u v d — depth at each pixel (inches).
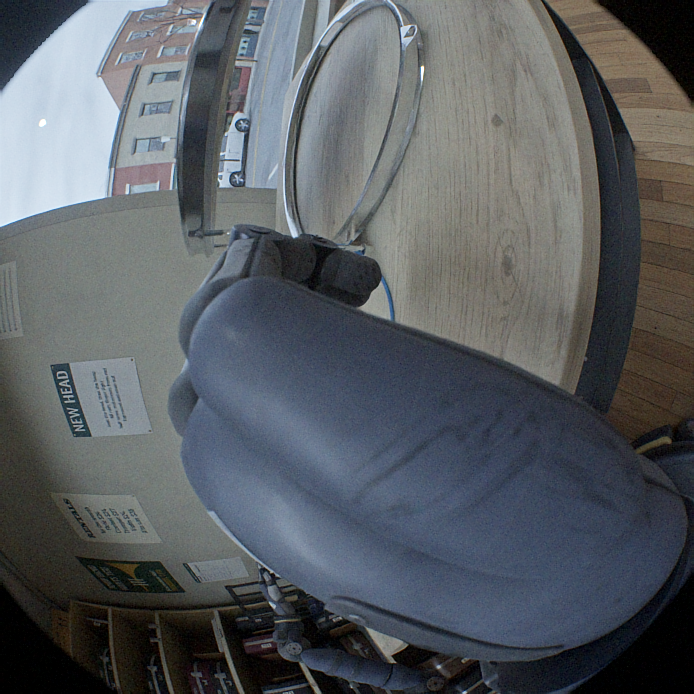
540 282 4.29
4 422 15.07
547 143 3.38
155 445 26.54
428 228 6.94
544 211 3.91
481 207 5.26
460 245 6.03
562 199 3.50
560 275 3.88
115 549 25.64
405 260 8.03
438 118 5.68
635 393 17.31
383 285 8.91
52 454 19.69
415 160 6.88
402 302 8.39
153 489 27.37
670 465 8.06
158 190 24.42
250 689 19.79
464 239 5.88
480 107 4.43
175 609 33.52
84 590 22.25
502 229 4.88
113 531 25.16
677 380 12.44
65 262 17.59
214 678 18.36
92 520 23.29
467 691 14.46
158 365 25.00
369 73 7.92
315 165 13.99
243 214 25.03
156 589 30.39
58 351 19.02
